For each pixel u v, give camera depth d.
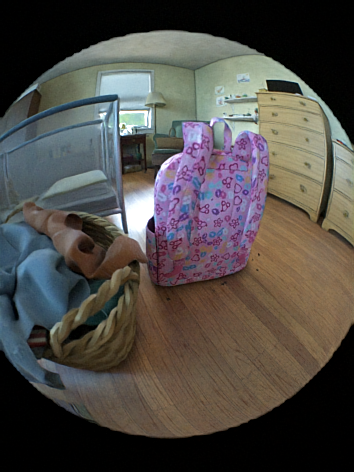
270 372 0.237
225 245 0.500
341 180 0.604
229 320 0.424
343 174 0.558
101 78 1.637
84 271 0.226
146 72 1.872
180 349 0.355
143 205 1.206
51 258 0.190
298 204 1.147
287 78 0.658
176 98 2.414
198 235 0.461
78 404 0.145
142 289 0.545
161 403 0.209
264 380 0.220
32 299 0.169
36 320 0.127
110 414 0.150
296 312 0.390
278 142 1.129
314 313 0.355
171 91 2.291
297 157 0.998
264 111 1.085
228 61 1.279
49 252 0.210
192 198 0.344
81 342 0.138
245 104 1.644
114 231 0.365
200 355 0.335
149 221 0.530
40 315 0.151
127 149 2.631
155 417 0.164
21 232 0.299
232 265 0.558
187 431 0.105
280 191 1.316
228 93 1.793
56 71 0.806
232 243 0.502
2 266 0.234
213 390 0.235
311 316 0.350
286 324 0.363
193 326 0.418
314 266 0.569
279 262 0.630
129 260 0.251
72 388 0.195
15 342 0.070
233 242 0.501
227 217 0.449
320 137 0.652
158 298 0.512
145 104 2.109
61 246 0.268
